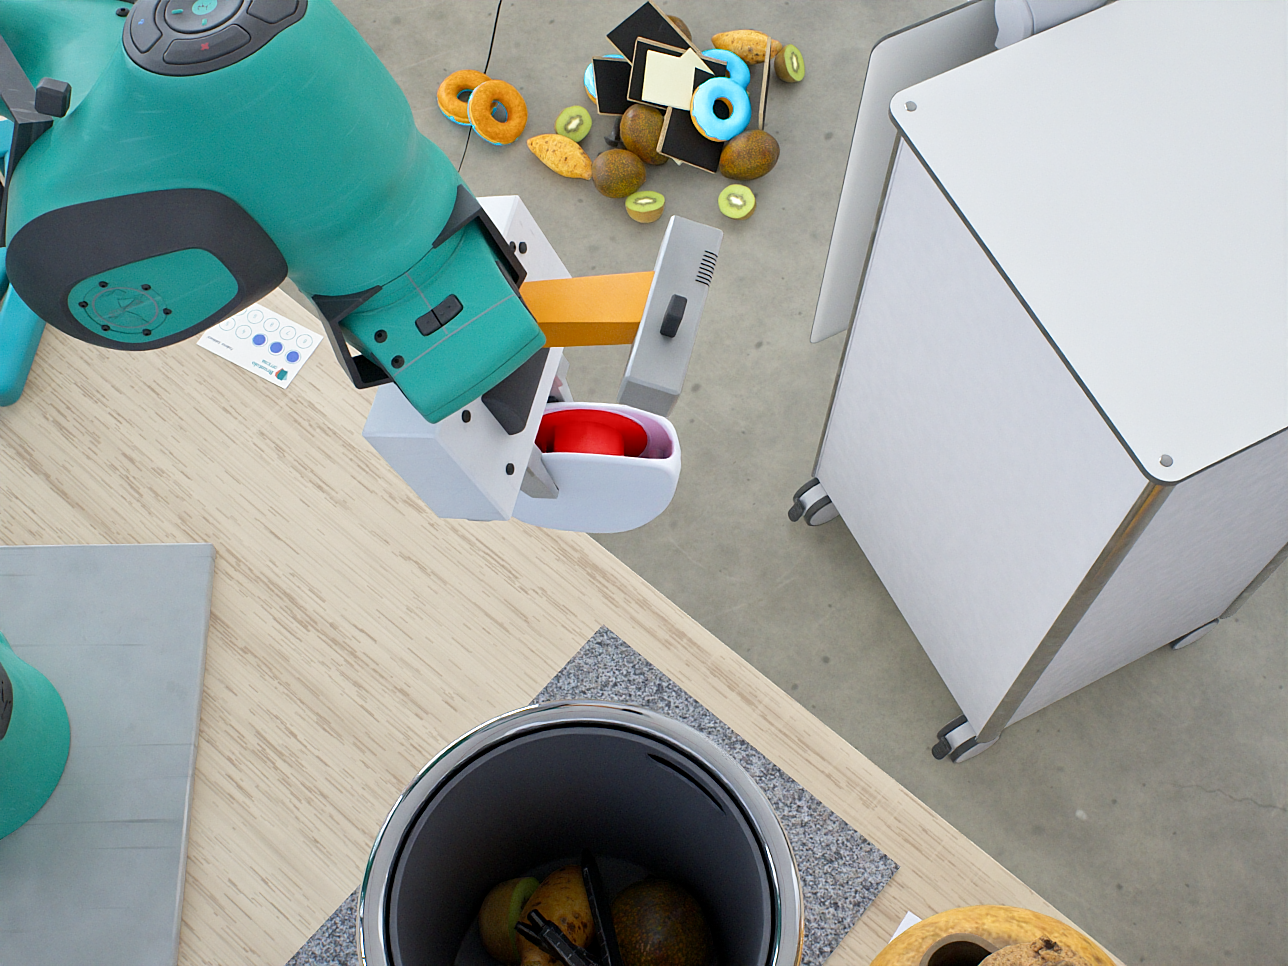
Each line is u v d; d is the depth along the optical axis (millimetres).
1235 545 1833
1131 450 1406
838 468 2167
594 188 2565
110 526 1272
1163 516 1548
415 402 713
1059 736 2207
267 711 1212
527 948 1043
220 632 1237
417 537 1274
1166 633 2102
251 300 698
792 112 2636
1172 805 2171
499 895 1094
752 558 2306
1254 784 2185
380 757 1200
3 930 1128
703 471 2362
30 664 1209
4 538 1266
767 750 1209
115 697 1199
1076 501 1584
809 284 2500
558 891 1076
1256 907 2116
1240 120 1557
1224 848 2148
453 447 772
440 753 902
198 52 624
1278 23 1608
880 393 1923
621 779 983
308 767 1195
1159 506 1480
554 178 2571
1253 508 1713
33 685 1166
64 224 663
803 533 2324
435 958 1033
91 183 661
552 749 933
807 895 1162
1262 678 2249
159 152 650
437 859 956
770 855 884
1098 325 1457
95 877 1144
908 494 1977
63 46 716
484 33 2690
